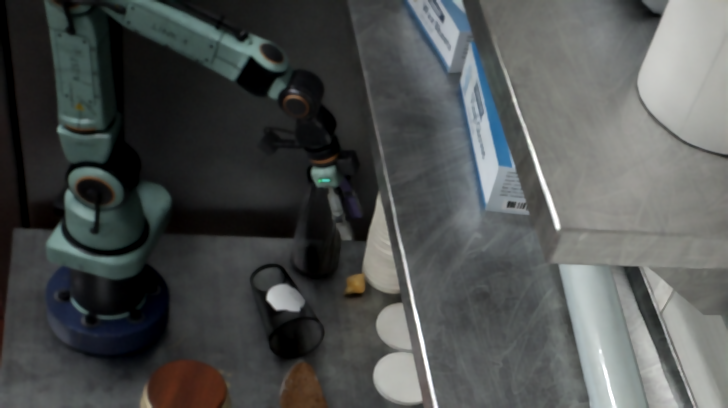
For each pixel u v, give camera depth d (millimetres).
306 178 1758
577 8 895
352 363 1675
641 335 1155
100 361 1525
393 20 1384
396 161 1205
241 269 1723
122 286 1485
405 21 1392
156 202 1511
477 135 1237
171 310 1625
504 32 833
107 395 1494
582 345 1066
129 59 1495
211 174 1697
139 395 1511
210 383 1419
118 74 1369
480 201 1209
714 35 755
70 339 1510
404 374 1686
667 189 770
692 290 961
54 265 1606
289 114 1263
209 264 1708
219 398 1408
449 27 1323
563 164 748
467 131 1285
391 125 1244
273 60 1219
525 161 758
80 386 1489
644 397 1027
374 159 1234
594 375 1036
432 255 1127
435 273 1111
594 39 871
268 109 1627
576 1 902
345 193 1412
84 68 1227
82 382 1494
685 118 806
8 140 1549
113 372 1521
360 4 1383
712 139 811
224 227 1795
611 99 822
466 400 1015
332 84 1623
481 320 1089
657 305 1149
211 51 1205
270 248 1774
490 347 1070
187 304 1642
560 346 1103
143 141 1611
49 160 1592
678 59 786
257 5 1482
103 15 1211
